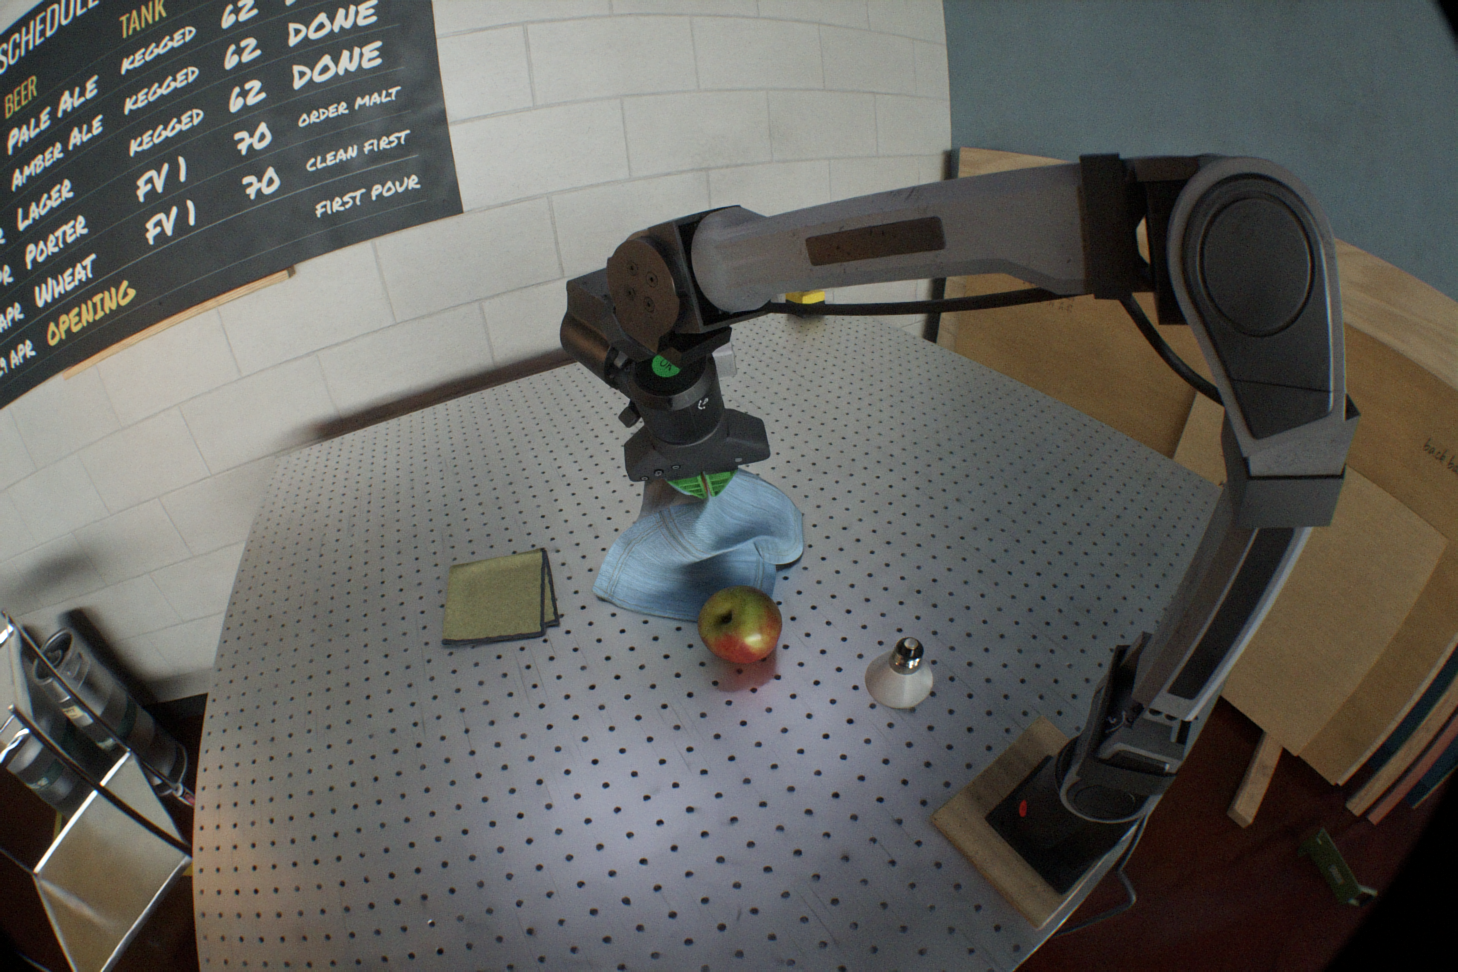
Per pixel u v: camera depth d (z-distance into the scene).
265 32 0.676
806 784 0.343
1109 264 0.132
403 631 0.512
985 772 0.308
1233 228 0.086
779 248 0.228
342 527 0.683
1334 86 0.352
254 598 0.548
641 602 0.536
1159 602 0.398
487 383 1.244
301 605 0.542
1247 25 0.507
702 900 0.272
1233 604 0.123
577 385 1.019
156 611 0.974
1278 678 0.638
